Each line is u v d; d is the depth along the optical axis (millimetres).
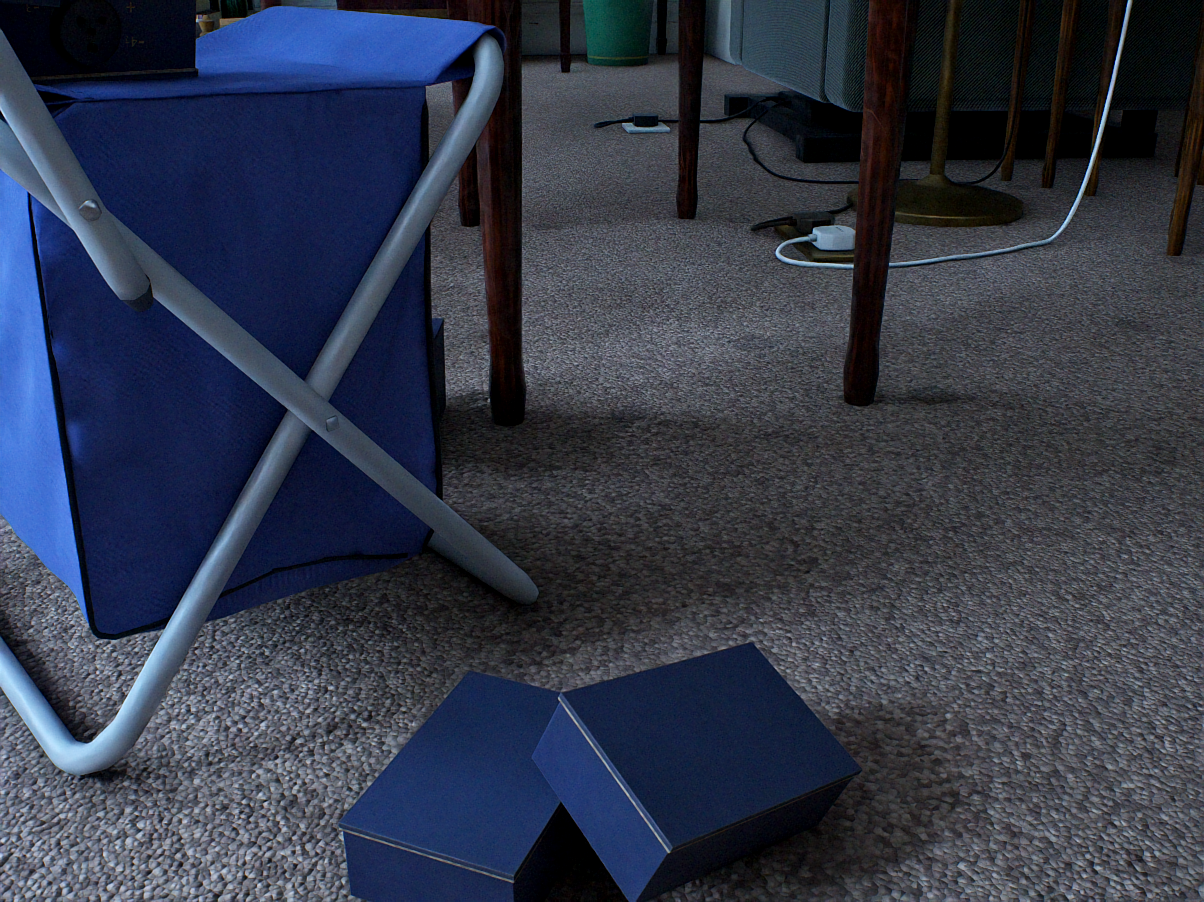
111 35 515
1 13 480
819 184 1905
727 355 1146
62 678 652
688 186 1655
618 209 1731
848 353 1015
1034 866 522
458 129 575
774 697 544
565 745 496
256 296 543
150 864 522
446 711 559
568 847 524
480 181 906
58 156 418
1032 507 848
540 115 2592
